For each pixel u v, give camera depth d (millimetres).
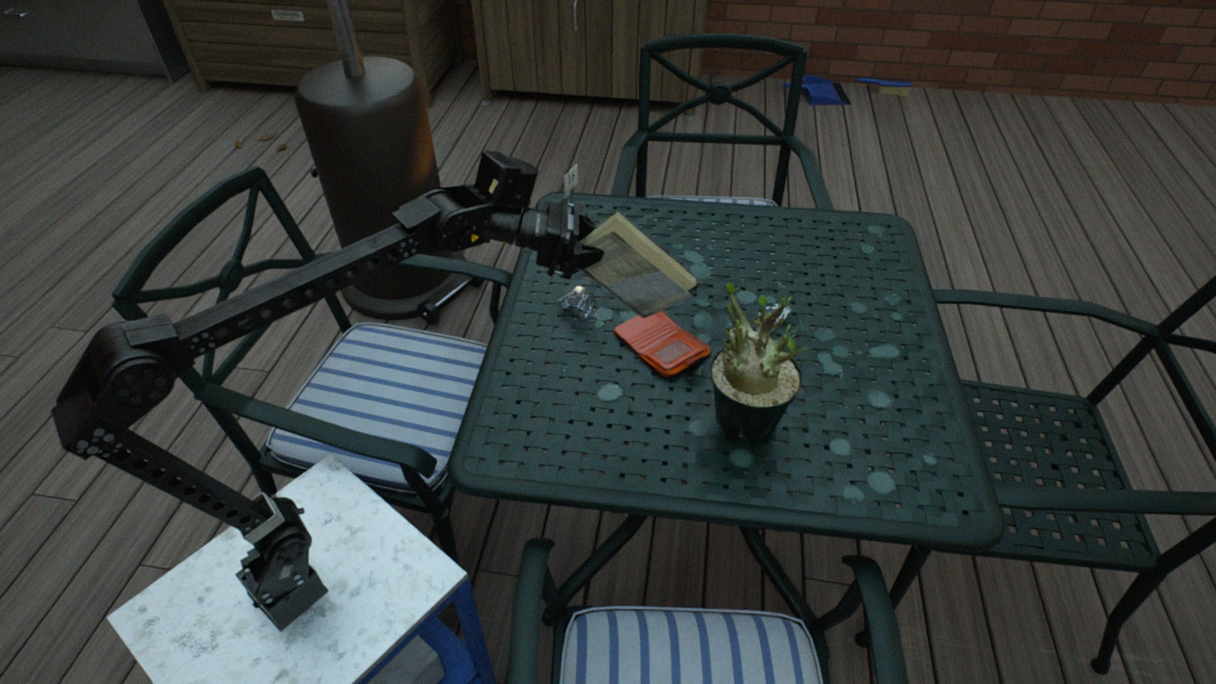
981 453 1211
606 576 1839
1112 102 3681
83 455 765
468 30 4023
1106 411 2216
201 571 1200
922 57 3716
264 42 3609
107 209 3057
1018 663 1674
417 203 921
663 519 1957
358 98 2064
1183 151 3327
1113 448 1587
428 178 2326
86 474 2078
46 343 2472
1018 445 1599
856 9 3611
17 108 3735
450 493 1522
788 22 3708
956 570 1843
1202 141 3389
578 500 1155
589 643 1243
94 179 3231
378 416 1608
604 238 992
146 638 1119
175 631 1127
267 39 3594
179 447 2146
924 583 1818
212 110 3701
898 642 1050
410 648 1390
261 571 1118
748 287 1527
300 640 1115
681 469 1194
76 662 1695
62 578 1847
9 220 3005
